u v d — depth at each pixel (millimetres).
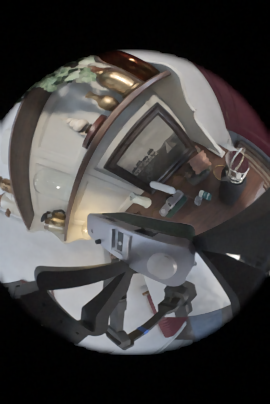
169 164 370
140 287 711
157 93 142
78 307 255
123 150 298
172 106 179
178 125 230
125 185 454
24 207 222
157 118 225
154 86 107
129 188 476
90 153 168
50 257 432
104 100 102
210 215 232
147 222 88
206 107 174
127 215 118
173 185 380
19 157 99
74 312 191
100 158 318
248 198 117
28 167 186
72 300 281
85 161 177
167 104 183
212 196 238
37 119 79
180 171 368
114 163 328
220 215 202
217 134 320
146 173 391
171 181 397
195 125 197
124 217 102
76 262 570
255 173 82
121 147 287
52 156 224
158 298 347
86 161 178
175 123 227
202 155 207
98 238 84
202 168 229
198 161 224
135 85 70
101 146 278
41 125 111
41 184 282
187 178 317
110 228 71
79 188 380
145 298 610
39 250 390
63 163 267
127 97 91
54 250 500
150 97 159
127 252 55
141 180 405
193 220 280
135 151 316
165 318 308
